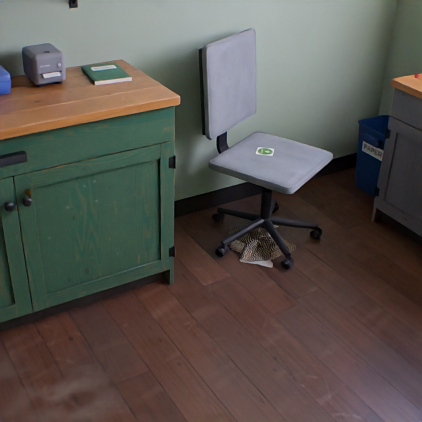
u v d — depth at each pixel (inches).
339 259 118.01
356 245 122.33
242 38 111.35
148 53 109.04
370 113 146.81
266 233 123.41
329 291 109.38
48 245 92.18
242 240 122.02
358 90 141.09
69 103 87.30
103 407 85.13
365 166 138.49
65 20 98.40
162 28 108.19
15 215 86.61
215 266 115.01
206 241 122.13
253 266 115.34
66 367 91.51
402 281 112.37
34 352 93.95
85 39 101.70
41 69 90.93
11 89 91.91
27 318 99.28
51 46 93.94
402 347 97.17
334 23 128.21
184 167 124.96
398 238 124.92
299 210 133.50
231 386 89.38
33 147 83.37
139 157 93.23
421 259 118.62
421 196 116.11
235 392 88.39
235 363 93.47
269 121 131.22
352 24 130.95
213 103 108.15
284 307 105.28
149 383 89.40
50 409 84.36
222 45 106.64
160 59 110.85
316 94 134.77
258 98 126.80
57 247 93.19
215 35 114.53
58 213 90.58
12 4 92.77
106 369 91.51
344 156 148.55
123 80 95.70
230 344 97.07
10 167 82.90
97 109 85.54
